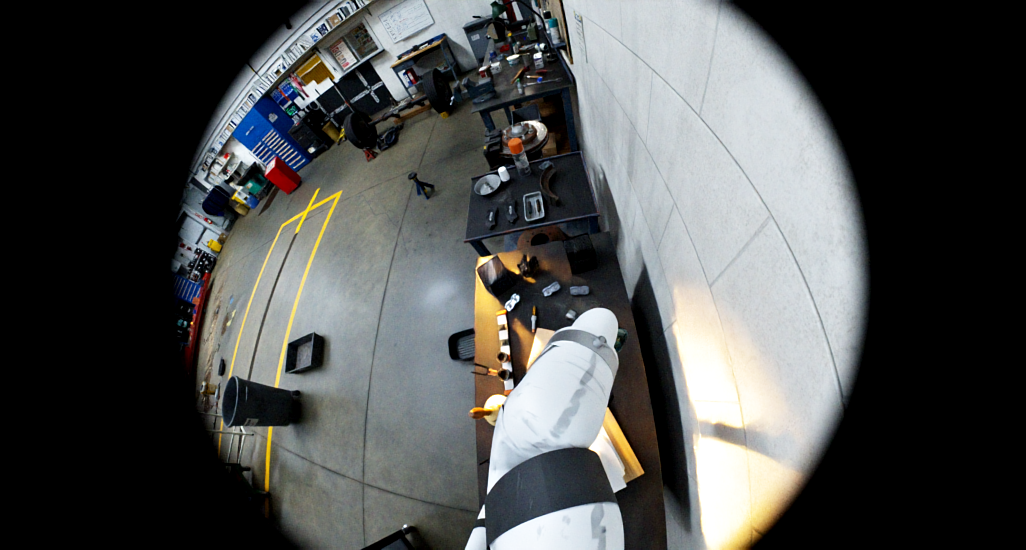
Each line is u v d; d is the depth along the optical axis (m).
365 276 2.470
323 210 3.616
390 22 3.397
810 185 0.141
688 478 0.472
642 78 0.443
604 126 0.958
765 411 0.228
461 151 2.967
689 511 0.436
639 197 0.715
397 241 2.545
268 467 1.779
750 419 0.260
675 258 0.521
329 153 5.098
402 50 3.997
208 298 4.827
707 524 0.334
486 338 0.707
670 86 0.343
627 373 0.562
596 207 1.011
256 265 3.920
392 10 3.188
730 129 0.234
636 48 0.411
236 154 5.077
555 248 0.772
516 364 0.650
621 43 0.477
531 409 0.163
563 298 0.694
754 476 0.227
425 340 1.912
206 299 4.733
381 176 3.371
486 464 0.554
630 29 0.397
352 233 2.933
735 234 0.282
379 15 3.215
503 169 1.175
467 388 1.651
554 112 2.430
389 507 1.380
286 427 1.940
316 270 2.876
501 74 1.783
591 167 1.679
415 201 2.768
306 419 1.911
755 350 0.258
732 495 0.272
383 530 1.300
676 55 0.285
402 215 2.726
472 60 4.421
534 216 1.094
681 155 0.388
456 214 2.442
